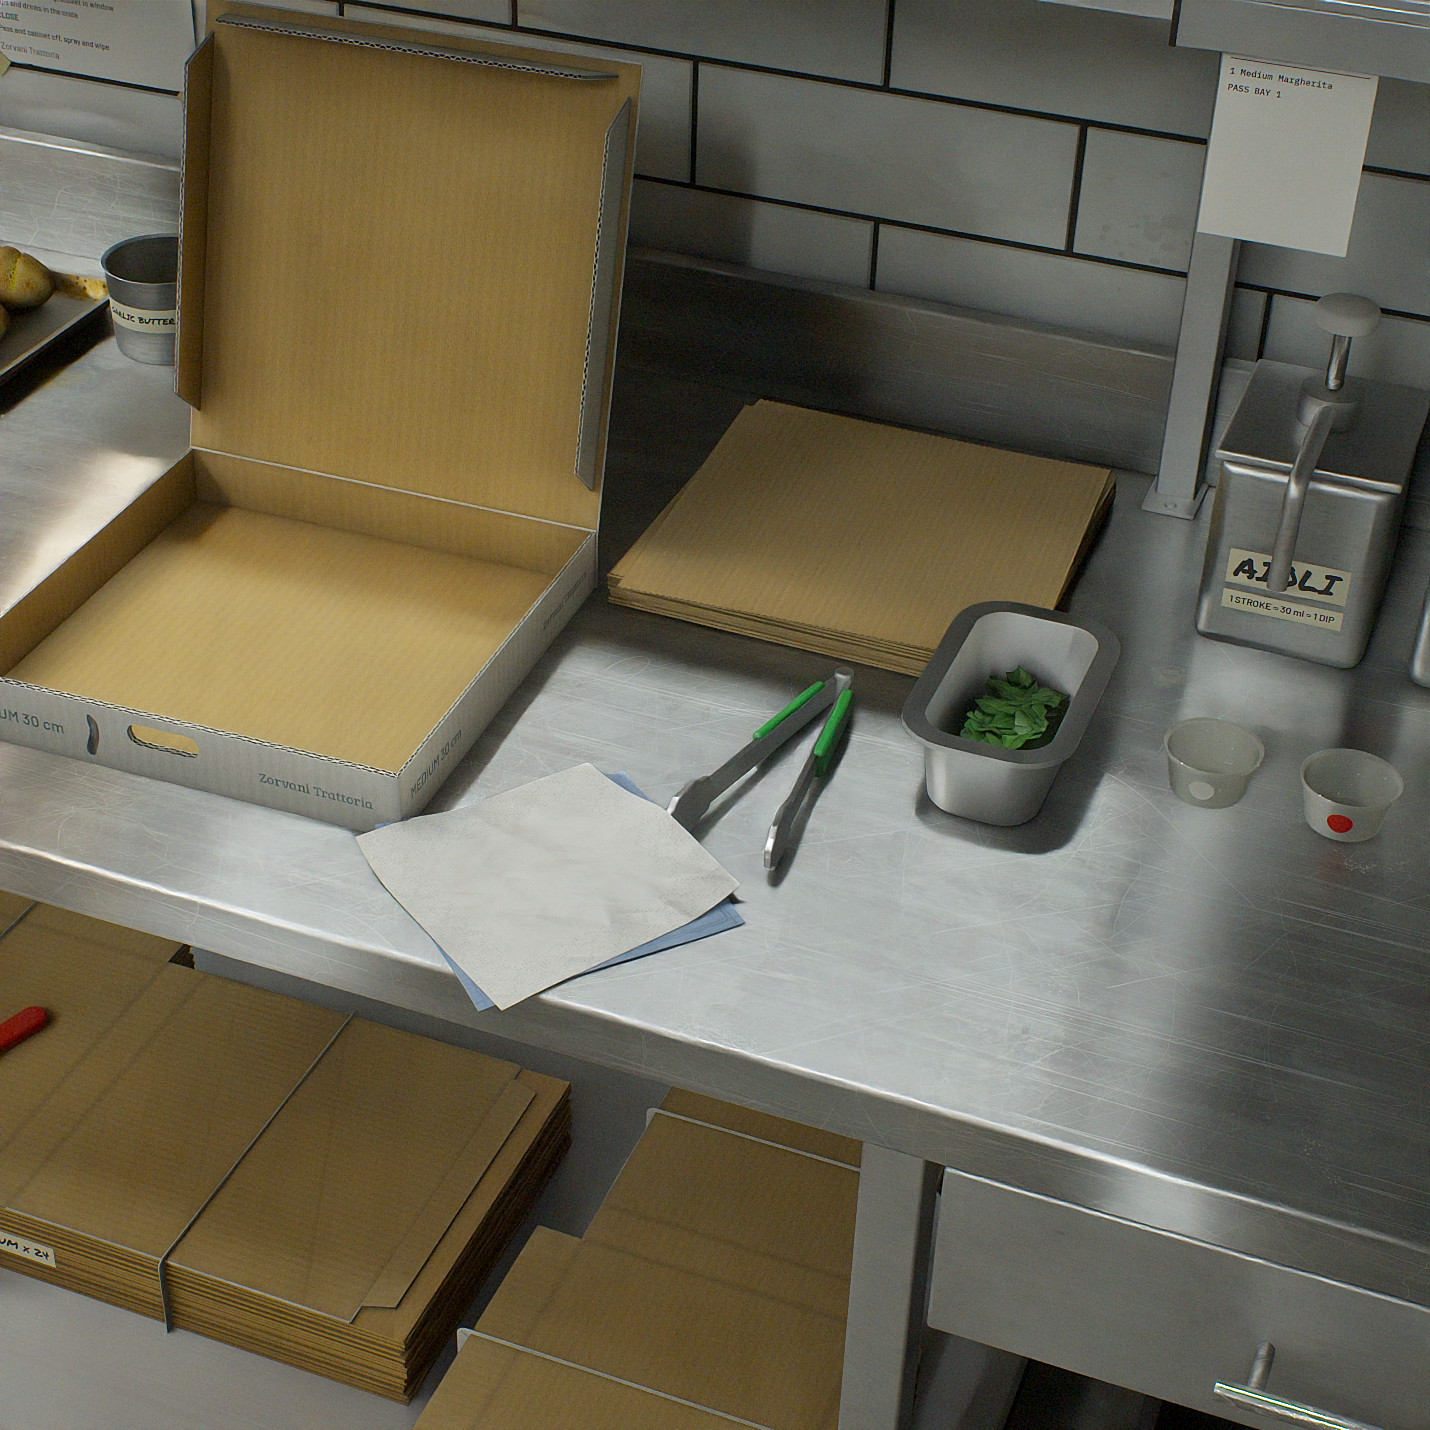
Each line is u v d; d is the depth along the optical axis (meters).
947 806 1.523
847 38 1.830
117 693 1.609
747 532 1.754
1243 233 1.306
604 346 1.662
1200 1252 1.305
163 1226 2.004
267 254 1.728
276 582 1.726
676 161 1.935
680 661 1.664
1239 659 1.685
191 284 1.733
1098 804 1.544
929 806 1.537
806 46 1.845
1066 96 1.792
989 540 1.755
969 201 1.863
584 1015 1.376
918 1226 1.413
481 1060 2.175
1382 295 1.783
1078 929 1.443
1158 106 1.771
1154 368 1.846
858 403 1.954
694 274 1.947
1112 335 1.877
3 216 2.171
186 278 1.724
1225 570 1.663
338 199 1.698
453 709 1.532
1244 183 1.291
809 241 1.929
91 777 1.538
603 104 1.616
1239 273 1.815
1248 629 1.680
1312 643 1.668
